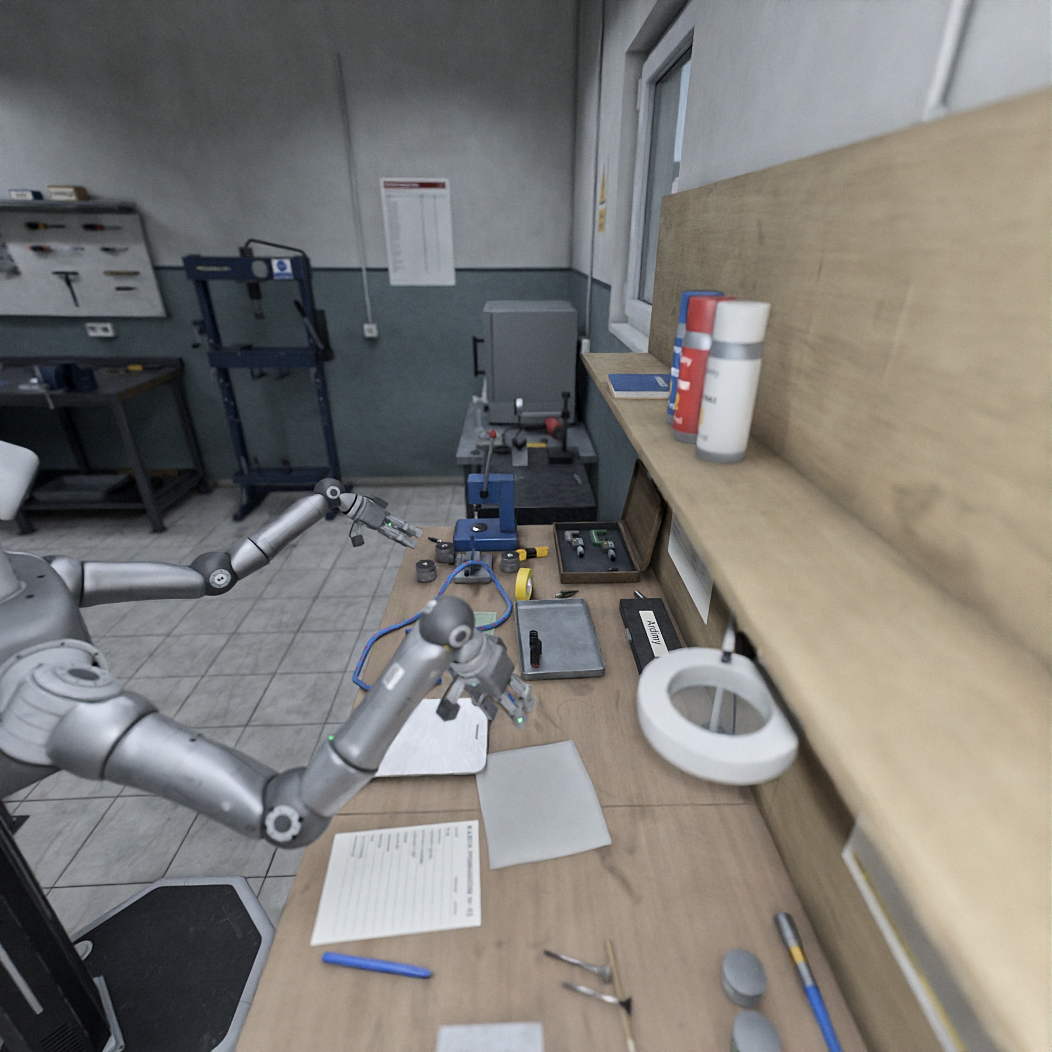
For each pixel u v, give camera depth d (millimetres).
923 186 530
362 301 3864
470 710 1065
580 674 1163
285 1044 647
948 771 332
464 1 3215
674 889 793
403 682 741
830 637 442
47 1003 1039
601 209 2536
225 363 3620
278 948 731
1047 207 411
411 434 4277
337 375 4072
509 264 3791
